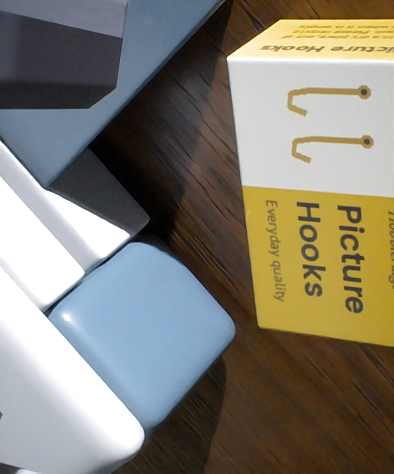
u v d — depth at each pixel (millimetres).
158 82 296
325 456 327
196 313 302
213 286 318
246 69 247
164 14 251
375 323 261
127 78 263
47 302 272
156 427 278
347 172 247
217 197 304
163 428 353
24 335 264
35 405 271
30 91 73
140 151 309
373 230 250
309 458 330
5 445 283
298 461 332
